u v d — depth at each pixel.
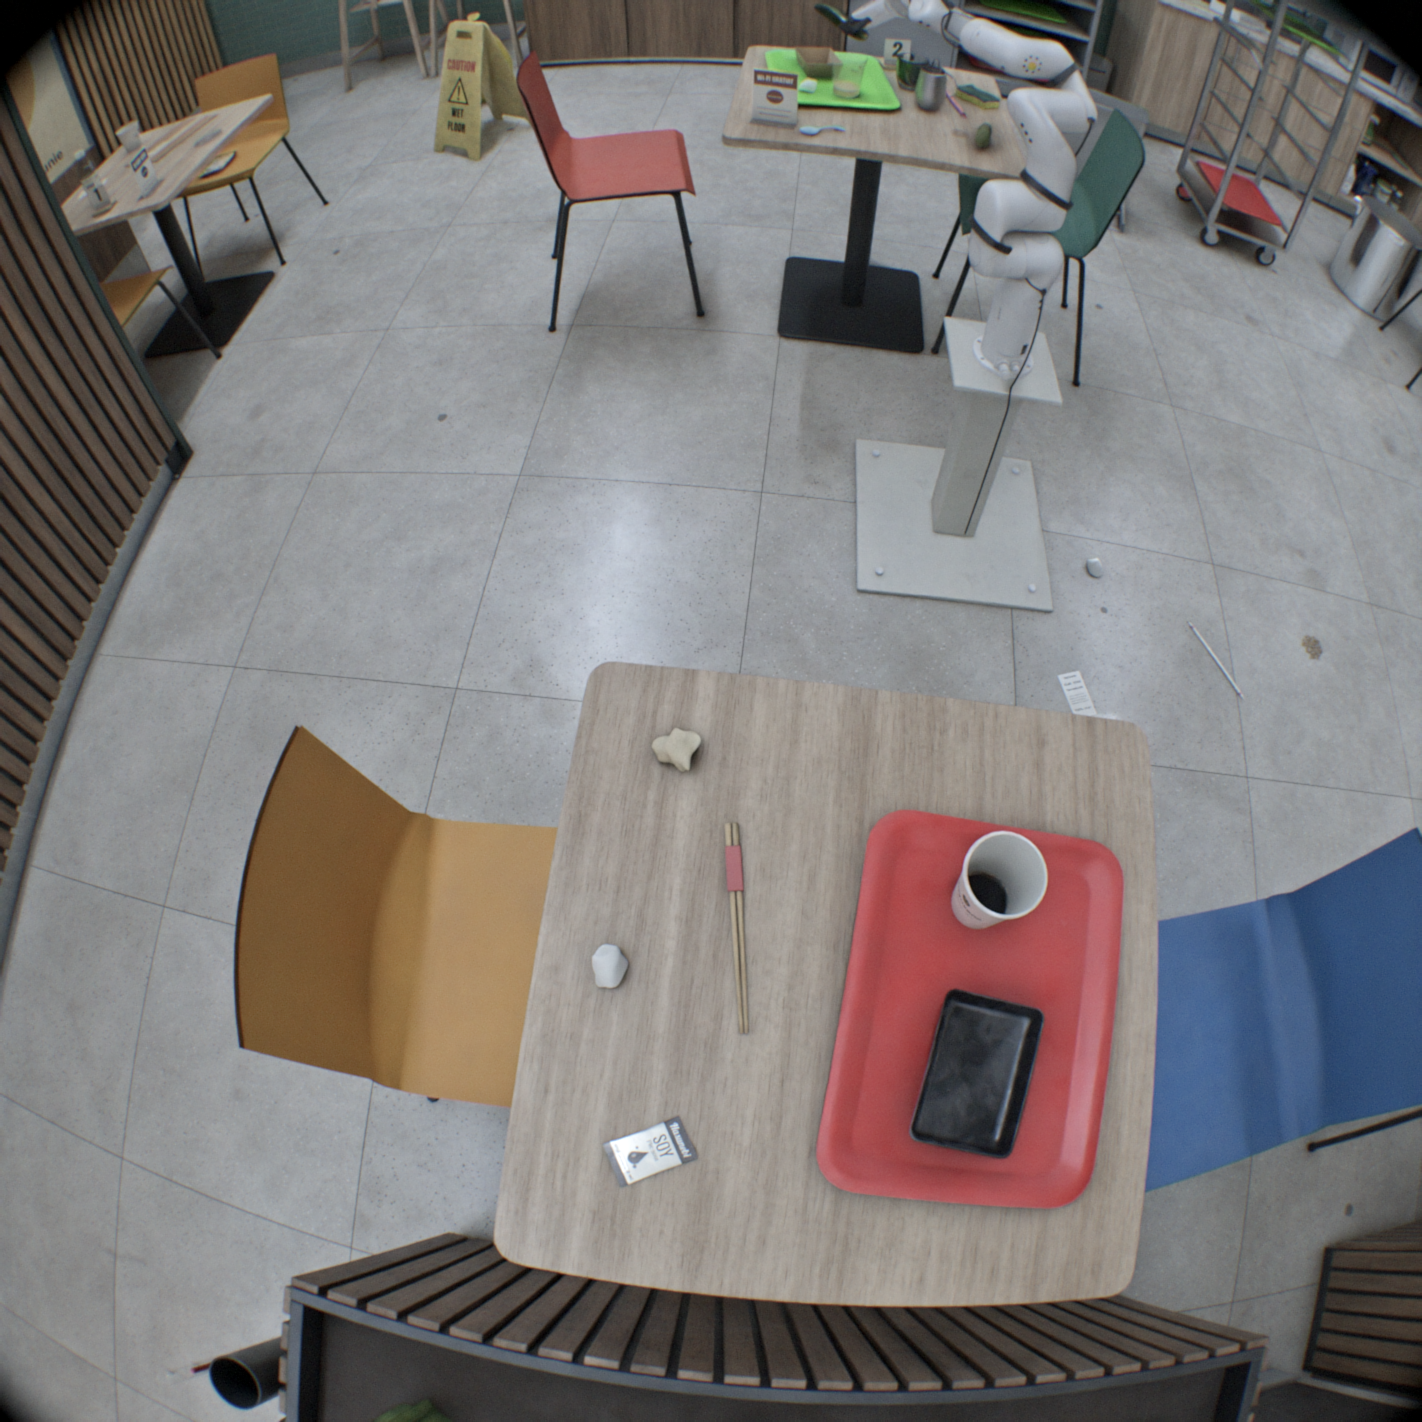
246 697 1.908
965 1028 0.895
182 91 3.229
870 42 3.041
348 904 1.117
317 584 2.032
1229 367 2.396
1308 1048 1.097
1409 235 2.386
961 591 1.986
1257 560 2.060
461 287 2.503
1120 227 2.687
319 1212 1.446
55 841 1.755
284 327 2.479
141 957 1.648
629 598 1.995
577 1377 0.761
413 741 1.858
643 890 0.969
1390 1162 1.398
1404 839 0.933
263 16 3.197
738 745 1.037
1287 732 1.850
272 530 2.110
